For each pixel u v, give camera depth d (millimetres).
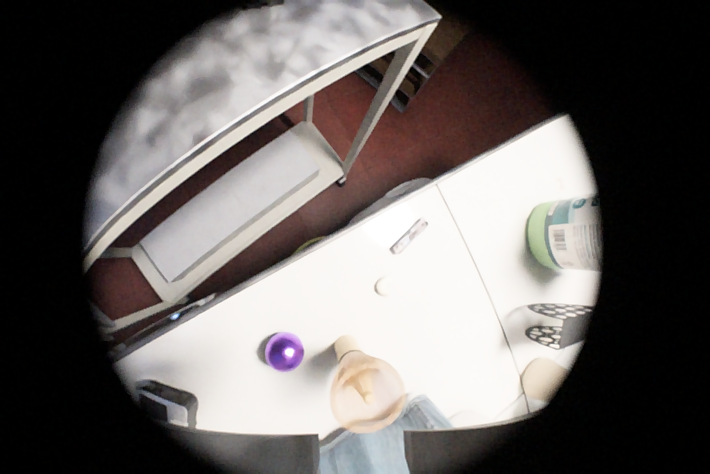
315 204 1211
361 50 269
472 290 308
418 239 296
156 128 223
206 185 1122
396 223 292
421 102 1332
